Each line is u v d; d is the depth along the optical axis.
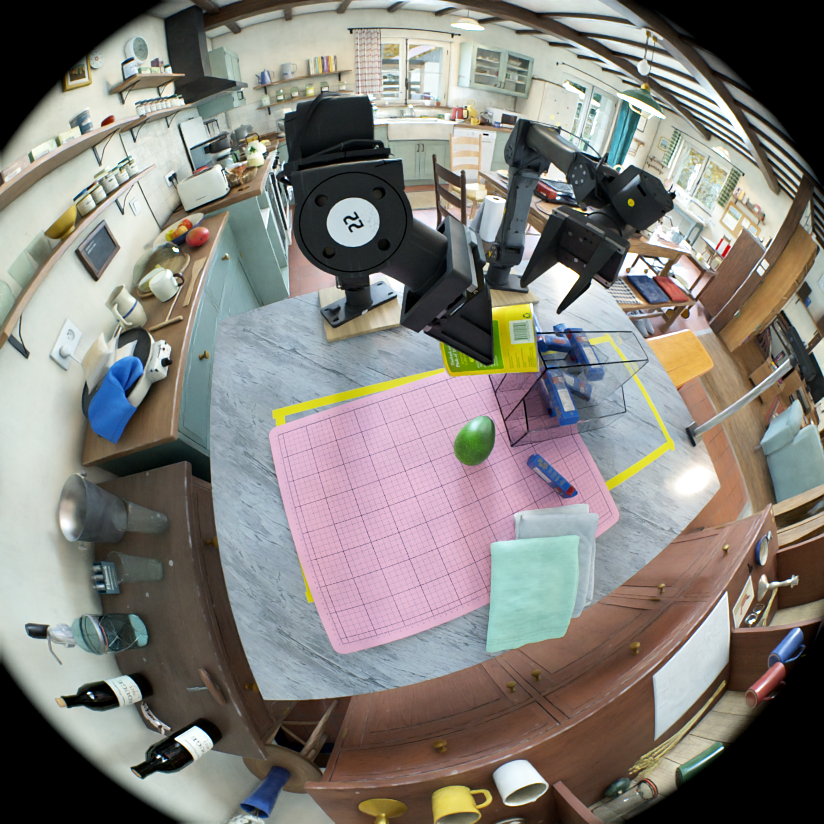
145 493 0.519
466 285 0.193
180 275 0.731
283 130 1.935
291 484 0.497
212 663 0.353
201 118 1.137
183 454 0.656
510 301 0.707
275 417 0.562
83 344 0.547
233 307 1.148
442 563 0.437
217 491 0.486
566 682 0.410
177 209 1.125
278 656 0.348
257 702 0.387
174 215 1.075
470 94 2.151
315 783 0.182
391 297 0.690
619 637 0.478
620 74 1.147
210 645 0.374
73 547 0.354
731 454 1.337
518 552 0.410
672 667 0.244
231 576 0.412
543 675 0.490
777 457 0.994
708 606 0.301
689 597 0.416
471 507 0.481
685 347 1.261
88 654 0.203
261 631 0.369
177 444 0.604
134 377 0.502
